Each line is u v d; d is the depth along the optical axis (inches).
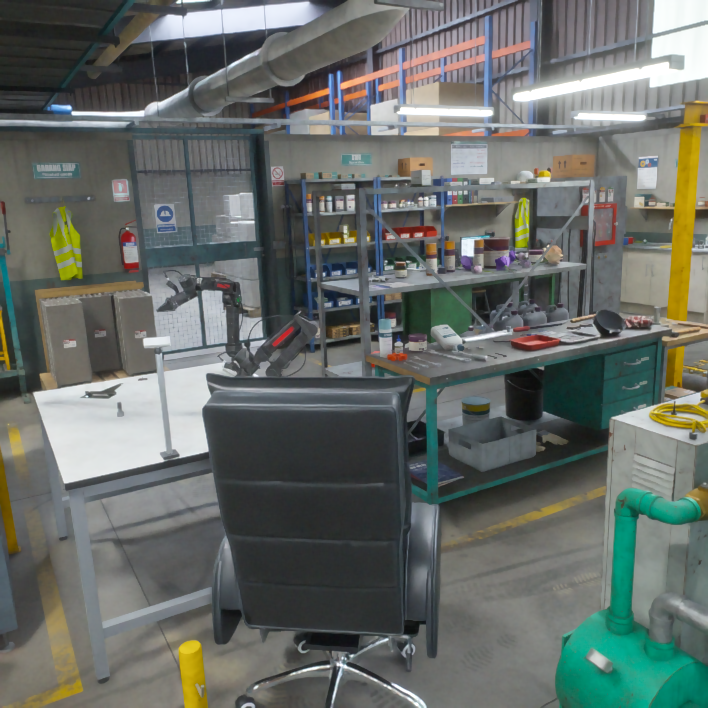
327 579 75.29
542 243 269.75
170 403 122.04
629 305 358.69
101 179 256.77
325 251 310.38
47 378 248.54
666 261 332.77
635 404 159.60
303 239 294.89
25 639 107.55
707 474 75.45
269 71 205.60
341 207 293.51
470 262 173.91
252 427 68.72
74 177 251.81
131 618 97.46
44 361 258.54
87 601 93.60
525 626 105.82
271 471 70.27
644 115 329.07
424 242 337.29
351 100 630.01
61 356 232.91
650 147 356.30
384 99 582.46
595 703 73.54
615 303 282.42
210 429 69.83
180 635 107.00
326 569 74.61
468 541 132.09
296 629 80.16
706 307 318.44
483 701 90.67
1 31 146.26
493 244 172.99
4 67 190.27
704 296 318.12
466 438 147.09
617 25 374.82
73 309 232.12
